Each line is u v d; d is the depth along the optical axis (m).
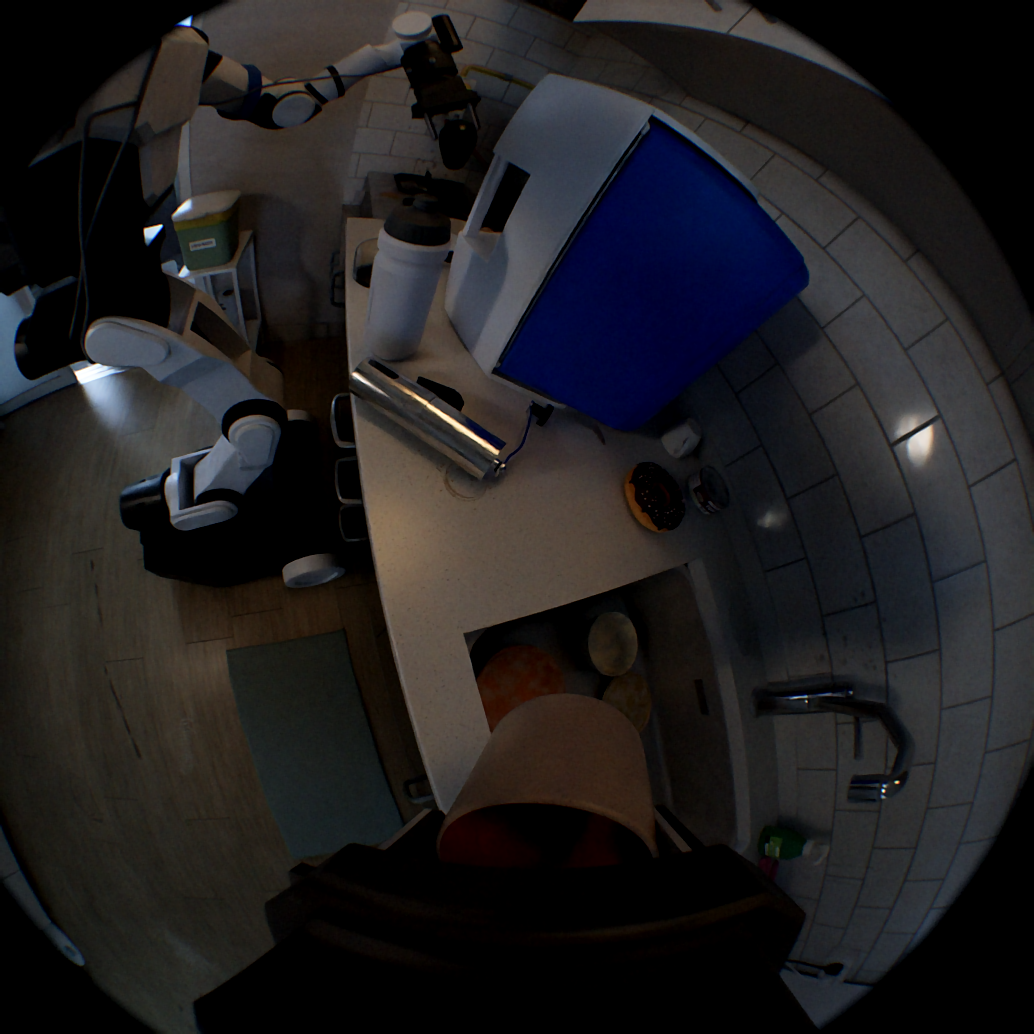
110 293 0.195
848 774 0.272
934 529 0.188
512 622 0.516
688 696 0.503
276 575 1.013
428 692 0.279
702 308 0.256
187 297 0.344
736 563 0.510
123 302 0.214
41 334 0.133
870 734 0.255
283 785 0.791
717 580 0.472
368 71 0.191
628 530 0.427
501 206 0.924
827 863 0.233
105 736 0.563
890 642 0.252
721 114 0.202
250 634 0.921
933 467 0.179
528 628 0.545
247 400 0.515
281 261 0.921
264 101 0.161
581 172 0.184
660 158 0.142
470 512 0.352
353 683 0.990
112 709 0.615
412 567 0.312
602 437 0.469
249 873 0.608
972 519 0.125
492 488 0.371
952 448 0.144
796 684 0.404
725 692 0.435
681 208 0.176
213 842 0.607
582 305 0.301
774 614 0.448
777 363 0.377
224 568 0.811
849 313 0.236
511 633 0.532
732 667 0.428
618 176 0.171
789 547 0.420
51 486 0.670
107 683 0.636
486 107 0.530
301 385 1.261
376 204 0.591
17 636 0.443
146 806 0.544
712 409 0.514
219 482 0.695
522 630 0.540
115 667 0.671
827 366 0.301
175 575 0.759
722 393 0.487
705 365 0.320
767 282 0.199
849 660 0.316
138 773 0.580
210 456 0.698
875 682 0.267
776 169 0.204
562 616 0.573
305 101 0.199
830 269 0.231
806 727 0.373
